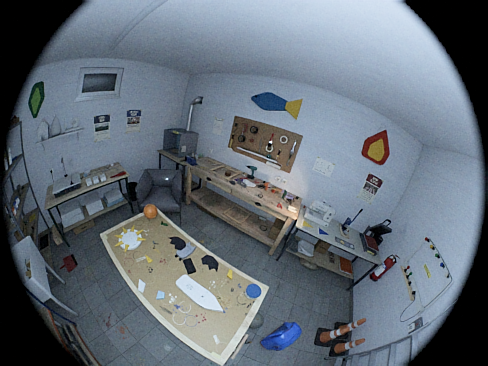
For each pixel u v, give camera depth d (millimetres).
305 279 1799
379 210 1600
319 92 1589
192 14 500
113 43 581
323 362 597
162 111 2393
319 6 265
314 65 1013
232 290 860
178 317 581
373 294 1035
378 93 833
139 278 703
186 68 2028
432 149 714
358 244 1548
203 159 2656
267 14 473
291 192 2269
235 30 739
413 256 707
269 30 663
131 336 577
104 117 1413
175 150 2811
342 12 230
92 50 500
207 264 1004
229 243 2187
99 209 1566
